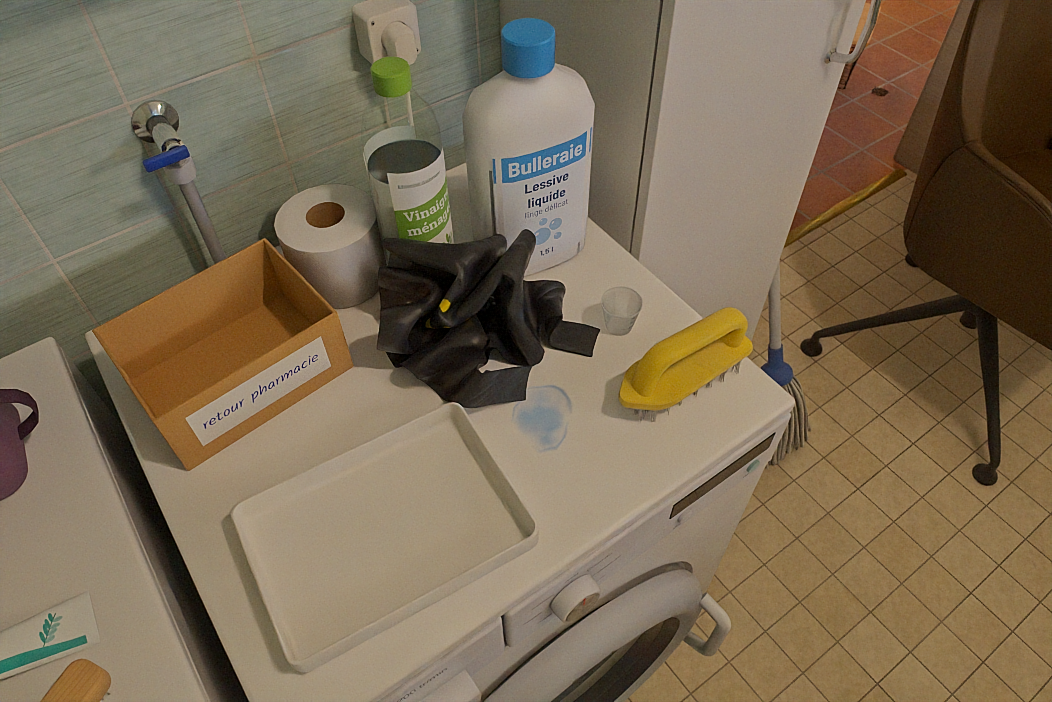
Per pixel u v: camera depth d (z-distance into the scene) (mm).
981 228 1346
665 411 801
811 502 1670
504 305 800
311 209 860
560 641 834
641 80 847
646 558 866
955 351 1931
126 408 807
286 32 868
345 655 646
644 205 959
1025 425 1789
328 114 972
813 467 1725
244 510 714
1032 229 1274
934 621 1502
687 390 773
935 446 1756
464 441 776
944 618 1506
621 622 857
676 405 805
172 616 689
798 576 1565
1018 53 1386
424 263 791
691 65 828
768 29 868
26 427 755
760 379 826
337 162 1029
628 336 864
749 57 881
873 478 1705
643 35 809
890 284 2078
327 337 781
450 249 786
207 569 695
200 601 871
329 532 714
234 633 658
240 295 860
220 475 756
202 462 764
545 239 884
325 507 730
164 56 804
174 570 821
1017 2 1313
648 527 774
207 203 951
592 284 915
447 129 1107
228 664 821
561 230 887
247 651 648
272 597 673
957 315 2007
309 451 773
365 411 803
